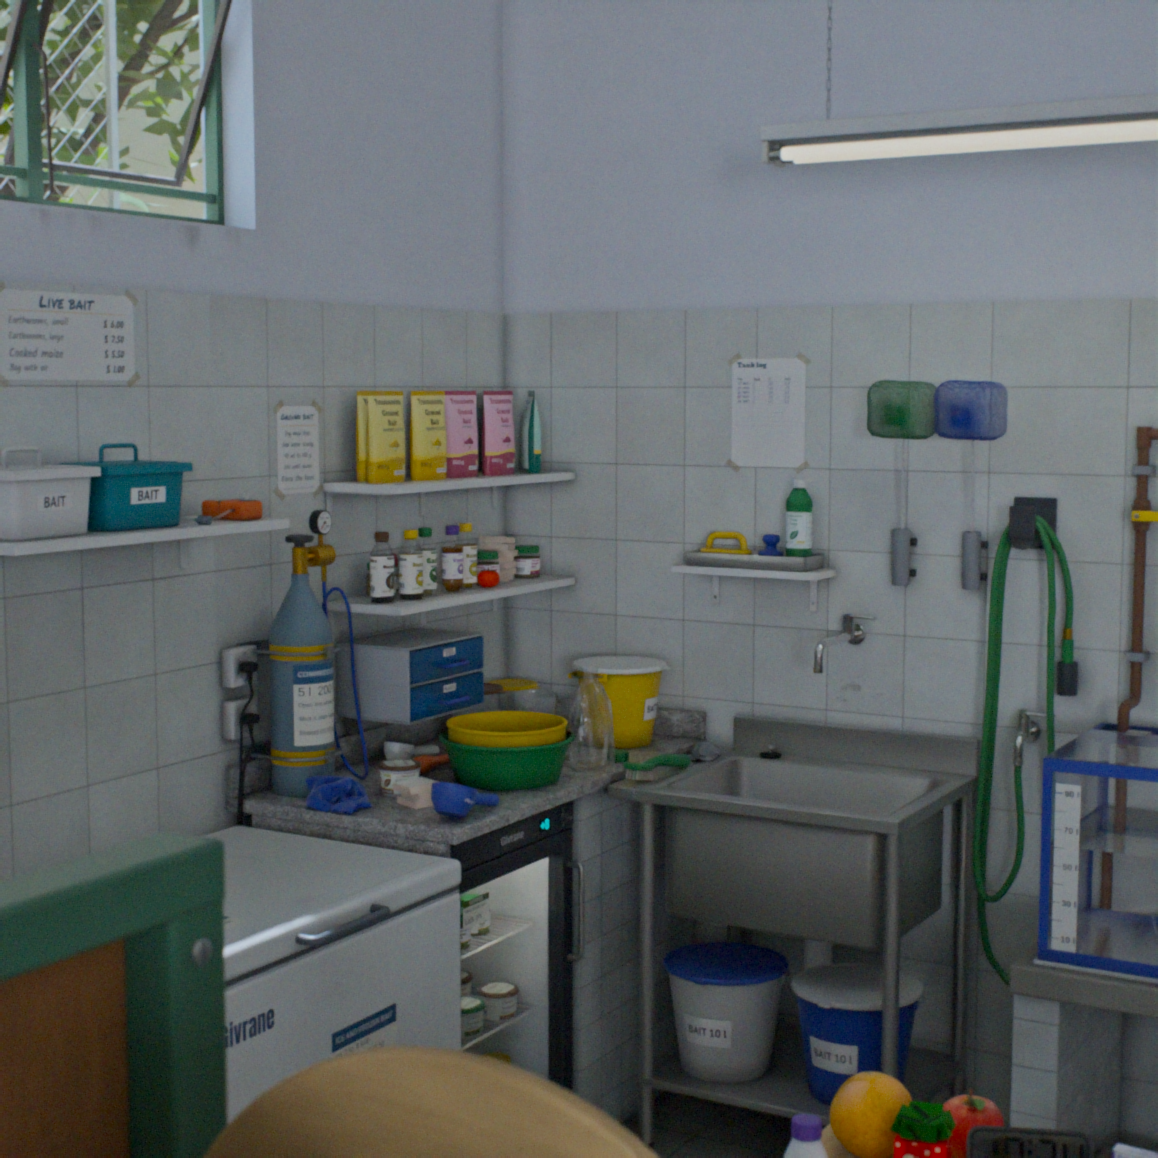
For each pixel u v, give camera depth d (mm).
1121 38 4044
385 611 4204
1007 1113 4390
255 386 4037
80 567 3611
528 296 4877
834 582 4492
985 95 4208
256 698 4047
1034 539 4128
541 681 4950
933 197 4292
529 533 4927
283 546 4150
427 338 4597
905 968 4489
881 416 4204
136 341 3712
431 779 4211
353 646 4265
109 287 3657
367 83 4350
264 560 4095
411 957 3536
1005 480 4252
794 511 4424
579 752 4525
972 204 4247
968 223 4256
